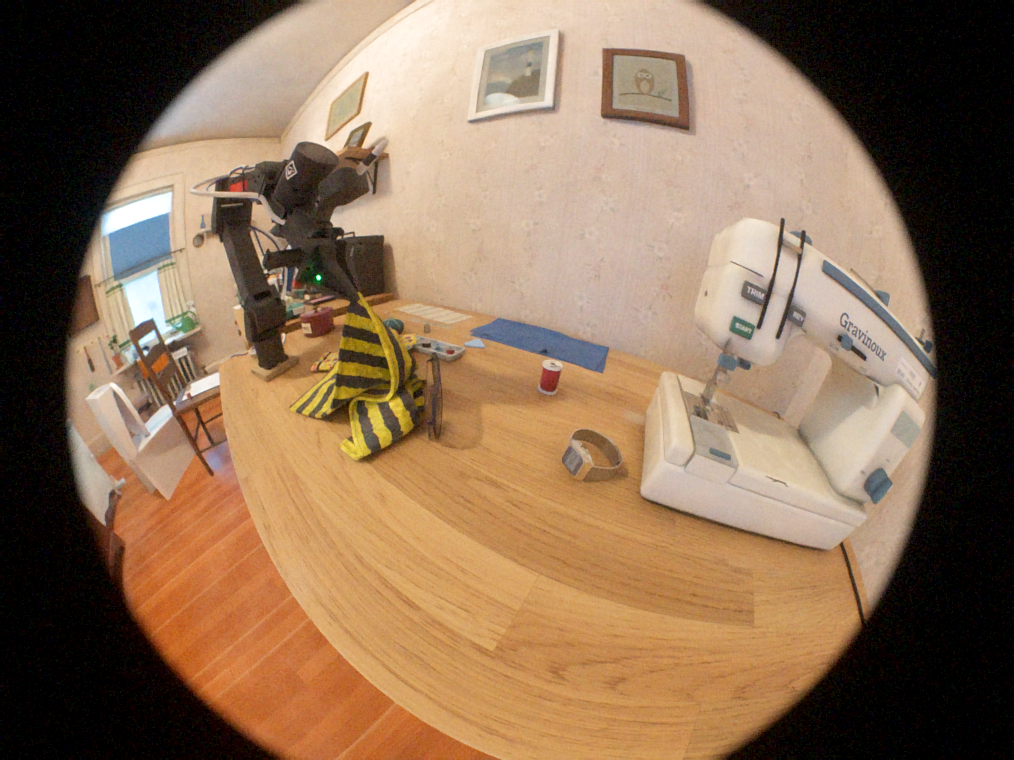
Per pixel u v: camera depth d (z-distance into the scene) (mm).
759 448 153
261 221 1284
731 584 108
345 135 662
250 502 140
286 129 808
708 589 113
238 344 1555
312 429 246
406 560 146
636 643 91
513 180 526
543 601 129
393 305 778
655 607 113
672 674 60
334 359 382
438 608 118
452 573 143
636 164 364
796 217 192
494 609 122
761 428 182
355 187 171
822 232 155
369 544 150
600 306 584
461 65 337
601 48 181
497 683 74
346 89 480
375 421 254
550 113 373
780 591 76
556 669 83
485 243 658
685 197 348
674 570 138
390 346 266
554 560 158
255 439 206
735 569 120
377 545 151
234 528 531
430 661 83
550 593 134
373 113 548
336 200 180
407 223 752
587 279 570
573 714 51
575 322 638
